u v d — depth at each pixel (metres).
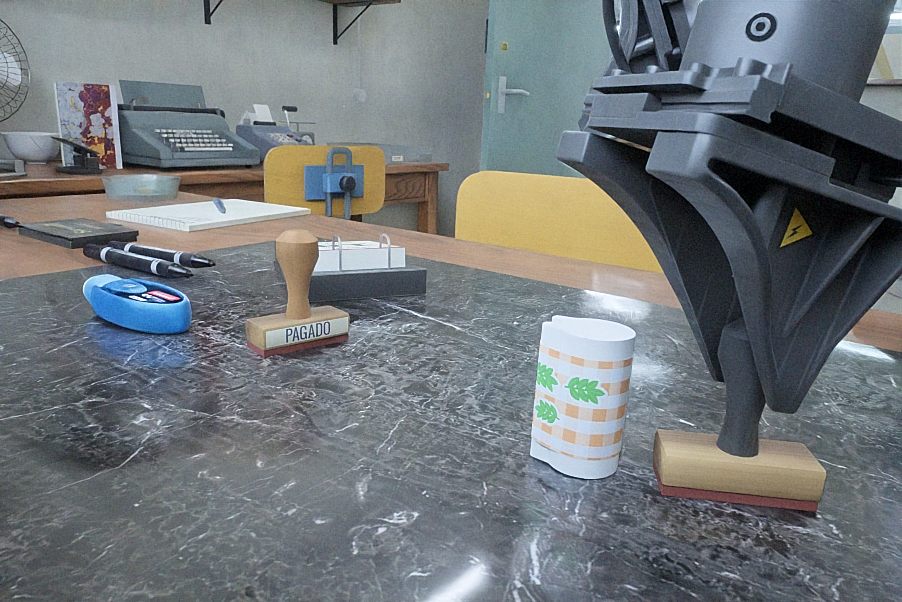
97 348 0.391
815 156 0.186
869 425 0.334
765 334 0.222
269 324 0.391
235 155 1.970
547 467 0.279
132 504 0.240
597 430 0.264
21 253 0.630
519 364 0.397
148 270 0.568
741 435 0.256
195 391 0.338
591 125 0.220
